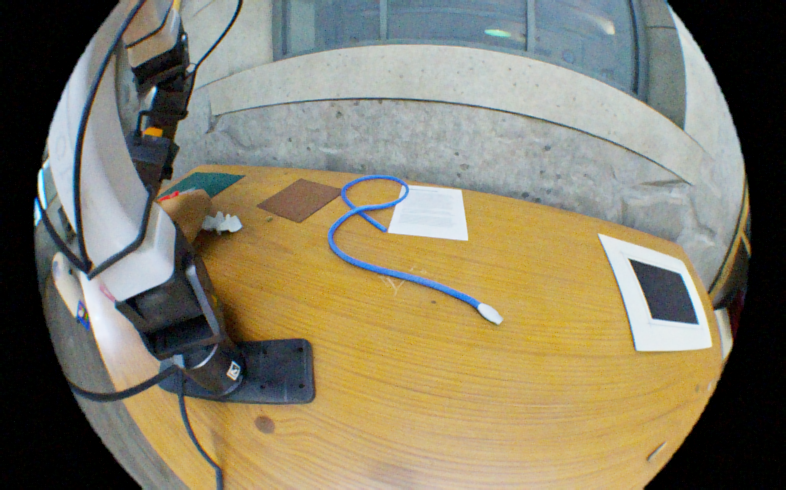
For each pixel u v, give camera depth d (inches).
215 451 4.64
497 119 17.69
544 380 7.54
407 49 16.31
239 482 3.88
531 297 11.19
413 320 10.44
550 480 3.91
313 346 9.24
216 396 6.16
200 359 5.51
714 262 11.18
